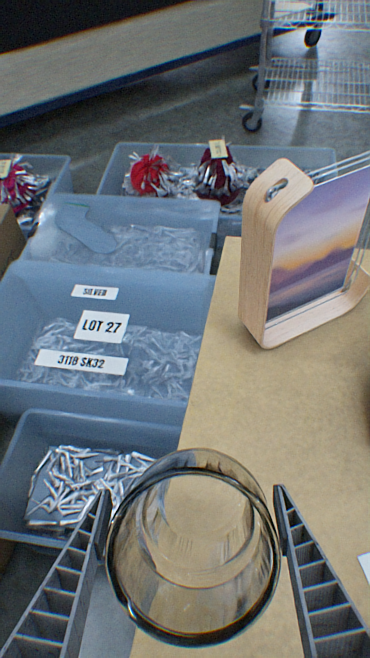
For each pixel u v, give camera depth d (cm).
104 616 109.7
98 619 109.4
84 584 19.1
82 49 210.0
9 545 116.7
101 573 115.3
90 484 108.1
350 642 16.7
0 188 177.2
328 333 50.6
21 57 199.4
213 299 54.3
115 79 231.2
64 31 200.0
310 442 43.3
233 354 49.6
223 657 33.7
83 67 215.4
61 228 155.5
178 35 229.0
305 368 48.1
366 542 37.9
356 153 217.0
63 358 114.2
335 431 43.8
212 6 228.2
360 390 46.3
